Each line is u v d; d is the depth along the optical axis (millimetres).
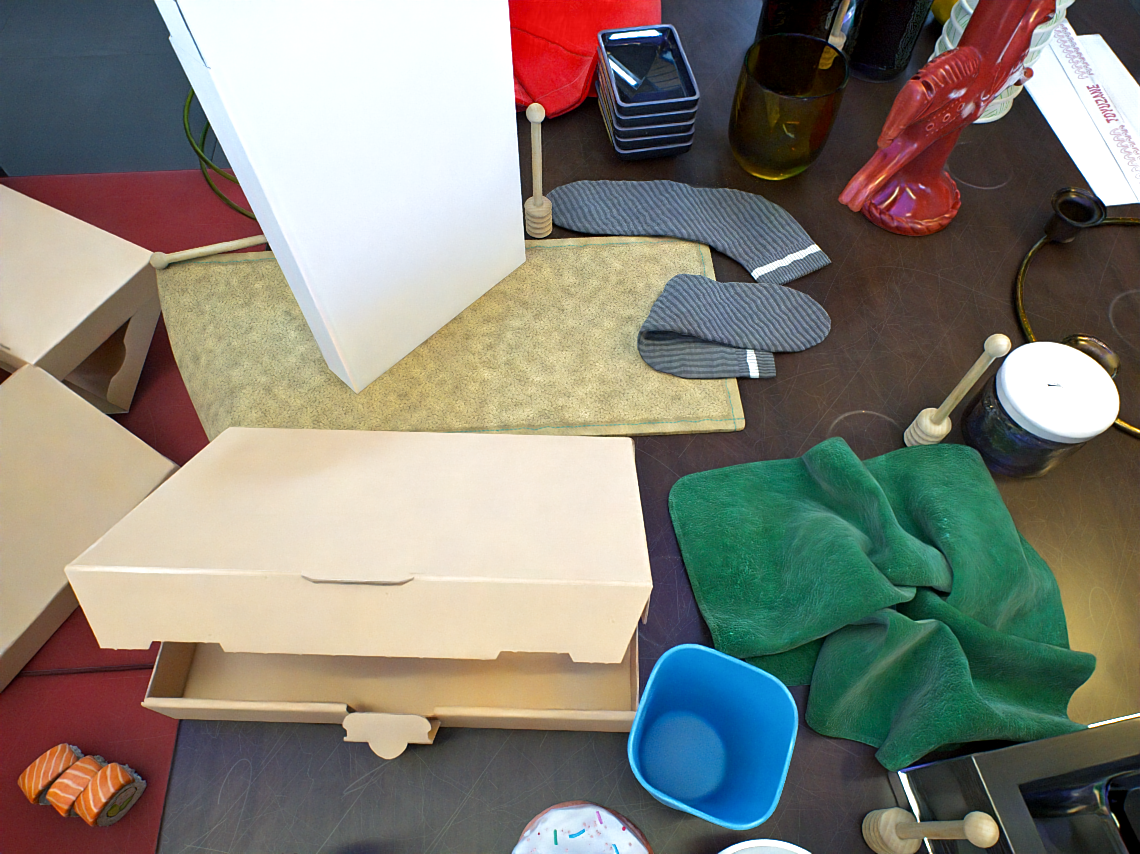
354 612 313
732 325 526
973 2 585
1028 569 426
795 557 435
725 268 566
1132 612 439
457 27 376
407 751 400
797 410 505
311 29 317
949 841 347
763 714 346
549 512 363
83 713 674
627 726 386
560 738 404
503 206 498
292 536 337
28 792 606
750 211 589
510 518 357
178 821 383
